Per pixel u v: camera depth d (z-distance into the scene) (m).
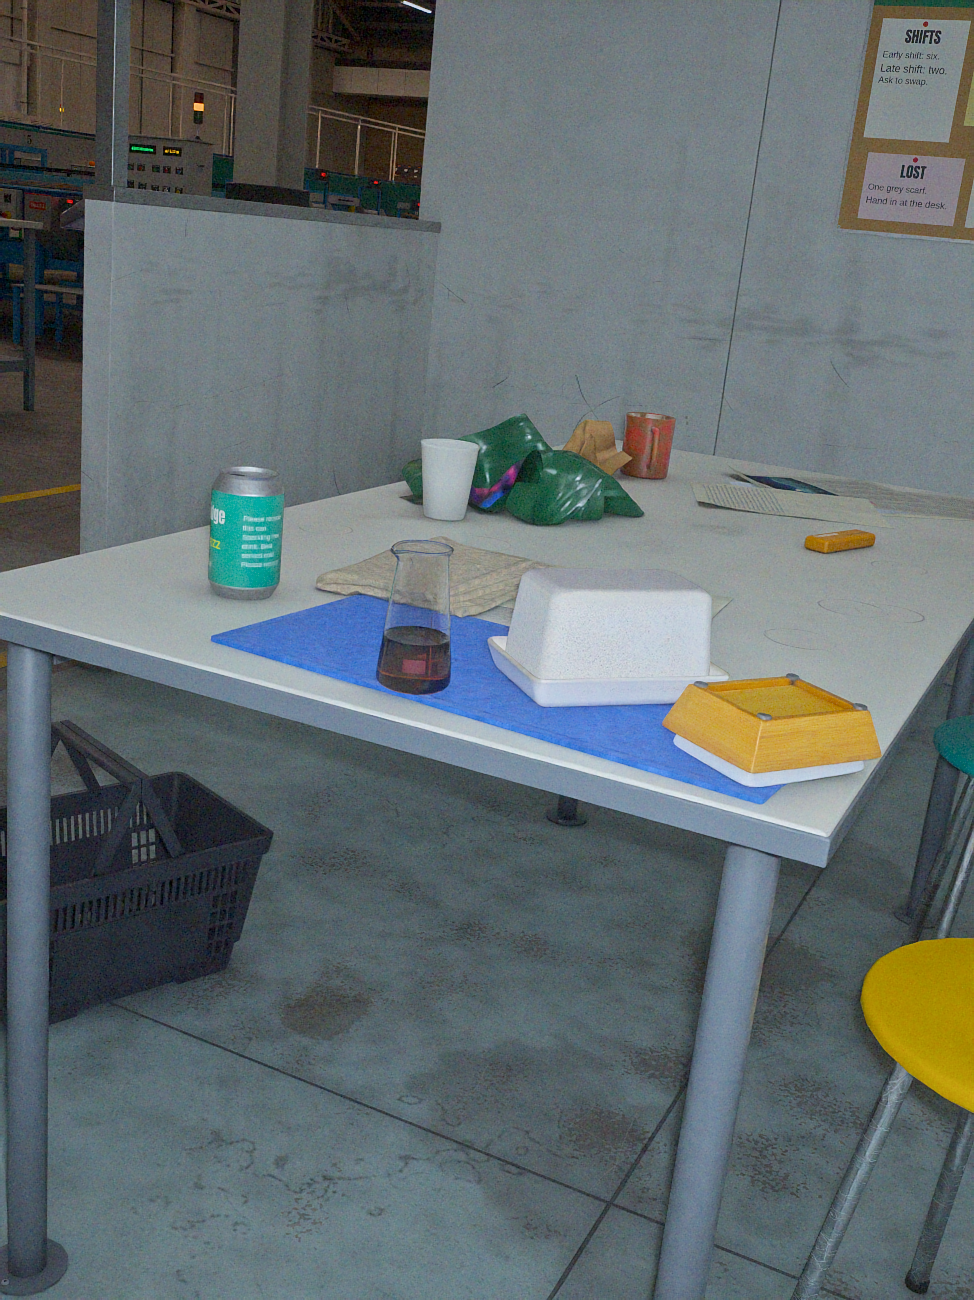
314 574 1.389
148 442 3.243
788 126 3.750
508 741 0.985
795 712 0.965
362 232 3.880
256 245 3.455
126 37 2.921
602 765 0.958
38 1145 1.393
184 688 1.090
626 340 4.083
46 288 9.258
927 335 3.709
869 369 3.795
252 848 1.982
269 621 1.200
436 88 4.174
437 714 1.025
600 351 4.126
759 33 3.731
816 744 0.945
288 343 3.671
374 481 4.240
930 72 3.562
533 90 4.043
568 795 0.958
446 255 4.279
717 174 3.862
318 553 1.477
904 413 3.779
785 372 3.897
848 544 1.768
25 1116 1.376
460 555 1.461
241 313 3.459
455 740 0.989
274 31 6.521
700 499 2.034
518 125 4.086
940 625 1.441
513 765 0.972
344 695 1.046
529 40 4.015
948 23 3.519
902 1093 1.274
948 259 3.645
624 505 1.833
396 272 4.093
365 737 1.023
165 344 3.223
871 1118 1.293
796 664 1.248
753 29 3.736
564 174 4.056
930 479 3.787
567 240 4.096
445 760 0.997
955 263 3.640
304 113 6.807
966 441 3.724
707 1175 1.039
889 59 3.598
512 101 4.078
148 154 8.932
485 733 0.996
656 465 2.161
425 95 41.707
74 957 1.854
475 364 4.316
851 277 3.763
